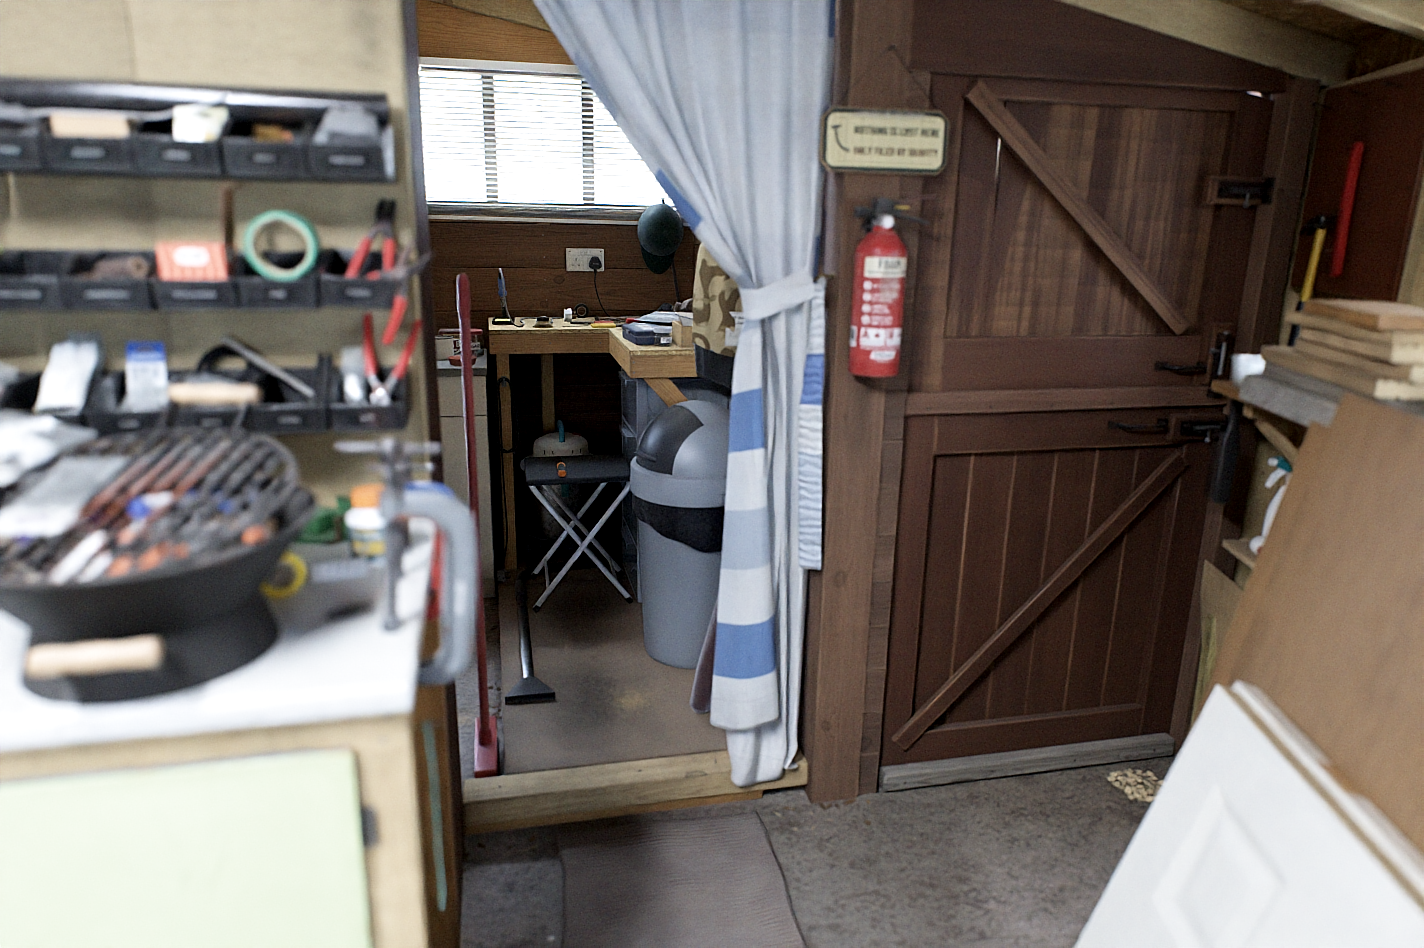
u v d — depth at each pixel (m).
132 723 0.940
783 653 2.295
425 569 1.306
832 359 2.118
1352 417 1.435
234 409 1.315
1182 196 2.260
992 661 2.436
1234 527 2.454
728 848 2.219
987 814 2.375
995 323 2.236
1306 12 2.064
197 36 1.328
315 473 1.522
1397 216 1.890
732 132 1.974
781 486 2.190
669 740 2.490
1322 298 2.296
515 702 2.663
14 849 0.951
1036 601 2.418
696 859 2.179
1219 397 2.358
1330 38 2.181
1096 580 2.500
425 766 1.657
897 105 1.982
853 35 1.924
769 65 1.966
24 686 0.963
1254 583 1.603
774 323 2.106
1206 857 1.402
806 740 2.419
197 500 1.005
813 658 2.336
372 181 1.426
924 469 2.265
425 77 3.430
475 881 2.102
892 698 2.418
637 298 3.824
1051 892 2.106
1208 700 1.664
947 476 2.315
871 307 1.979
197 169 1.239
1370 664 1.283
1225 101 2.192
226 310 1.293
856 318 2.009
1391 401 1.517
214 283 1.271
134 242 1.377
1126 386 2.333
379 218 1.419
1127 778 2.531
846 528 2.218
